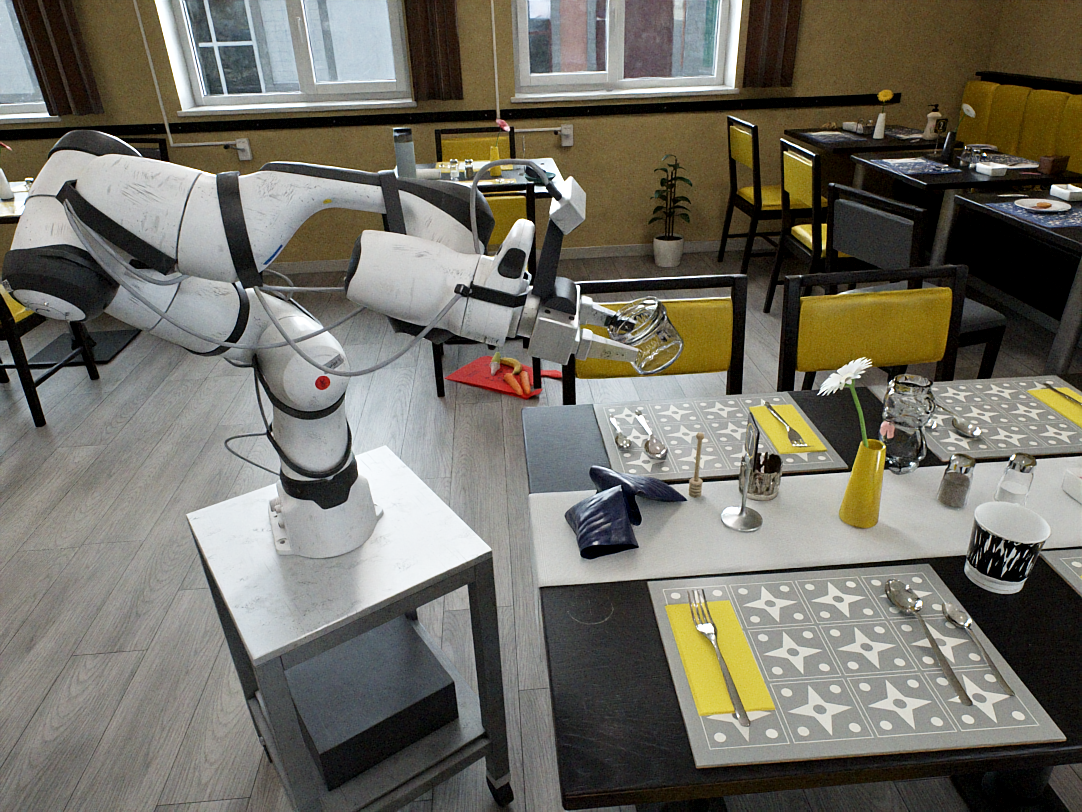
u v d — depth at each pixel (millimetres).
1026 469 1054
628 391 3097
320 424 1087
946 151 3383
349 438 1161
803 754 739
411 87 4225
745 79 4260
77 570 2185
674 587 957
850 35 4273
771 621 899
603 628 904
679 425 1326
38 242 757
